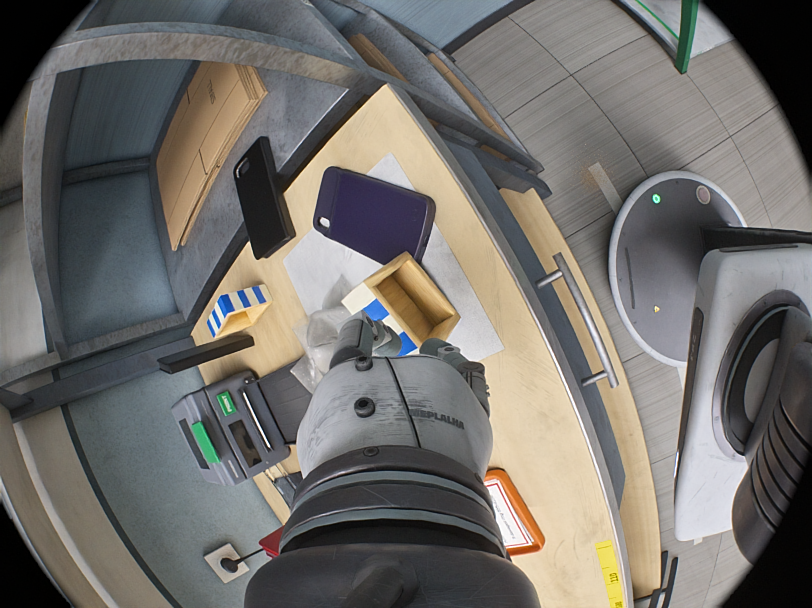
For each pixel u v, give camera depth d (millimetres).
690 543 799
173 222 655
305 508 72
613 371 349
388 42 695
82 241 617
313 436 109
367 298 276
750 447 124
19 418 308
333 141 384
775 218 486
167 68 560
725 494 148
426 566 51
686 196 594
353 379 117
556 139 971
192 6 408
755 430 125
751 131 448
